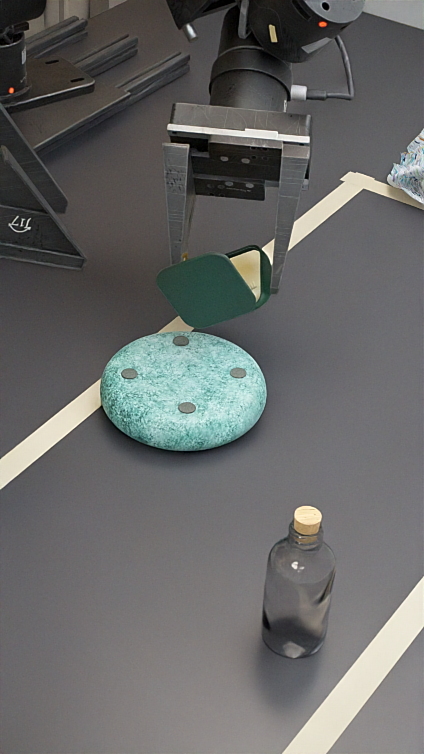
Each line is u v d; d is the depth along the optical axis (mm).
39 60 1347
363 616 827
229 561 858
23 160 907
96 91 1321
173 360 974
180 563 855
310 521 745
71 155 1270
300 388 1004
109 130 1314
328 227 1190
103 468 923
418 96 1409
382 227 1194
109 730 750
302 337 1056
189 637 806
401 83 1432
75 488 905
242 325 1065
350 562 863
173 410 928
